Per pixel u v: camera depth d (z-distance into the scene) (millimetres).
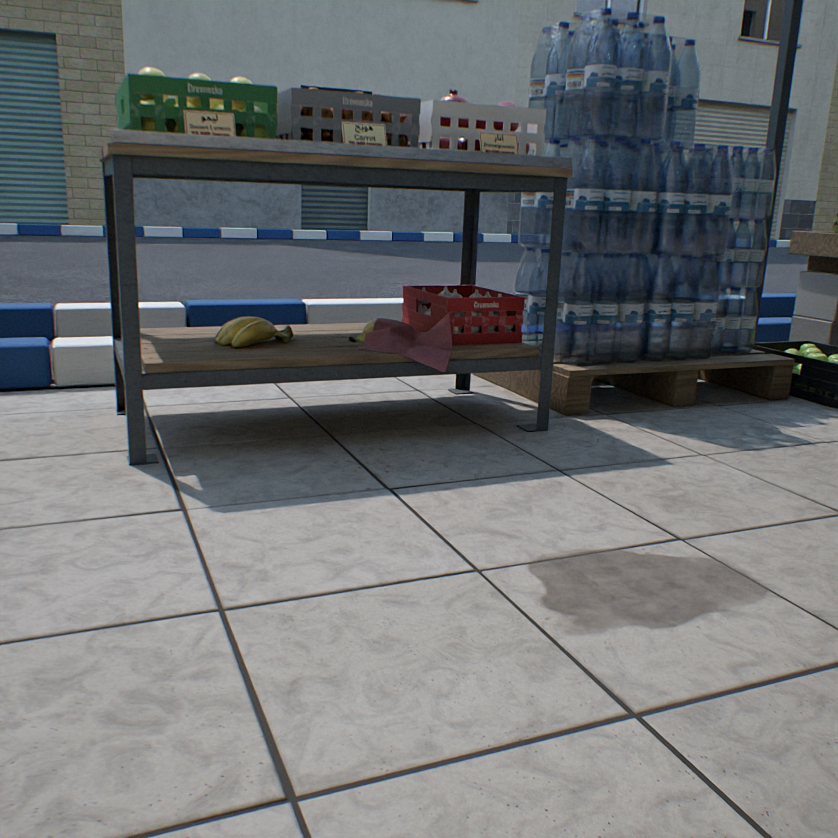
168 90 1659
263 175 1722
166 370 1748
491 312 2226
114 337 2148
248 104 1725
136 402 1735
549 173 1960
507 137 1917
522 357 2073
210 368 1782
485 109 1927
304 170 1751
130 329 1693
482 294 2325
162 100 1661
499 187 1933
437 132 1896
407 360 1957
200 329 2189
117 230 1637
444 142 1926
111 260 2107
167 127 1701
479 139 1890
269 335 1994
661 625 1160
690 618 1183
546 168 1953
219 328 2217
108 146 1585
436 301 2100
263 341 2041
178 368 1756
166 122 1698
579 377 2299
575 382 2297
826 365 2535
